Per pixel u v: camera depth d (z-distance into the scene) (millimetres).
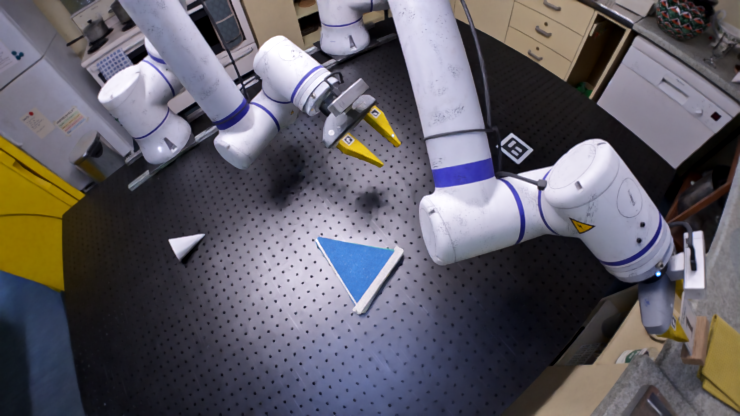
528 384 497
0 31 882
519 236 372
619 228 251
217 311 630
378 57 1039
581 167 269
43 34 1195
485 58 1001
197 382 549
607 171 241
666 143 1118
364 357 563
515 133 809
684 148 1038
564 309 561
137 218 784
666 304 258
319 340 587
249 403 526
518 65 974
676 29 840
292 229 719
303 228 718
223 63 2021
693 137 972
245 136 582
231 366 567
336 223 717
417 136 828
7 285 1557
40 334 1348
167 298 652
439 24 333
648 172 704
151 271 692
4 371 1209
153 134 774
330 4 860
